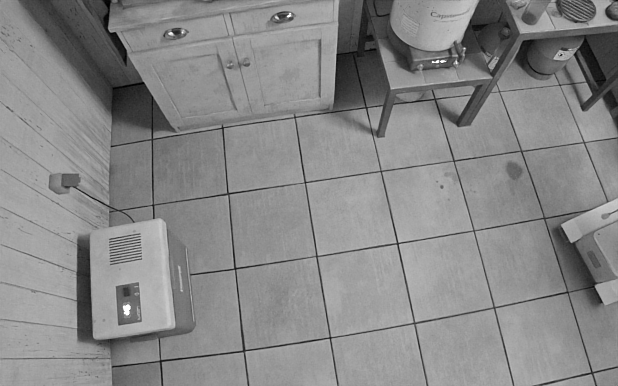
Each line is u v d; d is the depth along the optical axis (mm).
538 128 2304
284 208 2159
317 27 1700
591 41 2364
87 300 1787
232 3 1530
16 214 1389
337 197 2177
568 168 2218
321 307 1988
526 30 1613
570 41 2090
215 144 2291
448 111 2345
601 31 1654
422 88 1896
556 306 1966
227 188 2203
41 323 1428
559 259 2046
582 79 2419
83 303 1748
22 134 1480
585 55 2482
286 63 1896
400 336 1936
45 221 1559
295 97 2163
